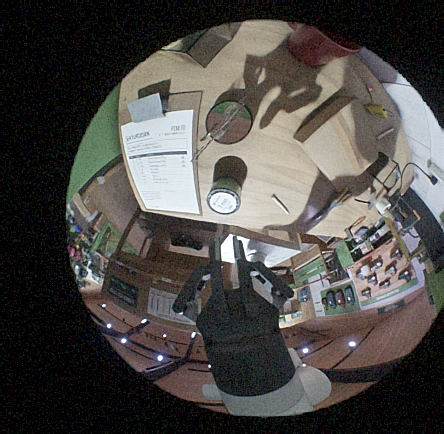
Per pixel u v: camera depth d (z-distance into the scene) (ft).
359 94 0.291
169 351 3.706
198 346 6.667
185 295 0.256
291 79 0.312
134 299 1.583
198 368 2.819
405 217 0.905
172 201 0.845
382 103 0.261
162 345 3.997
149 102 0.192
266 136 0.601
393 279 4.199
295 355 0.666
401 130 0.358
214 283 0.307
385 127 0.418
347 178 0.675
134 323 4.246
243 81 0.316
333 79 0.263
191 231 4.702
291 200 1.045
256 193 0.945
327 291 10.219
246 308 0.265
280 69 0.262
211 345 0.165
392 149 0.559
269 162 0.745
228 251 1.865
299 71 0.263
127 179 2.492
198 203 0.924
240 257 0.427
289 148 0.673
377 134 0.496
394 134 0.429
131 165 0.463
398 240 2.438
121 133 0.237
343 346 3.648
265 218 1.203
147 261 2.828
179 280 2.961
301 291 12.012
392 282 4.189
